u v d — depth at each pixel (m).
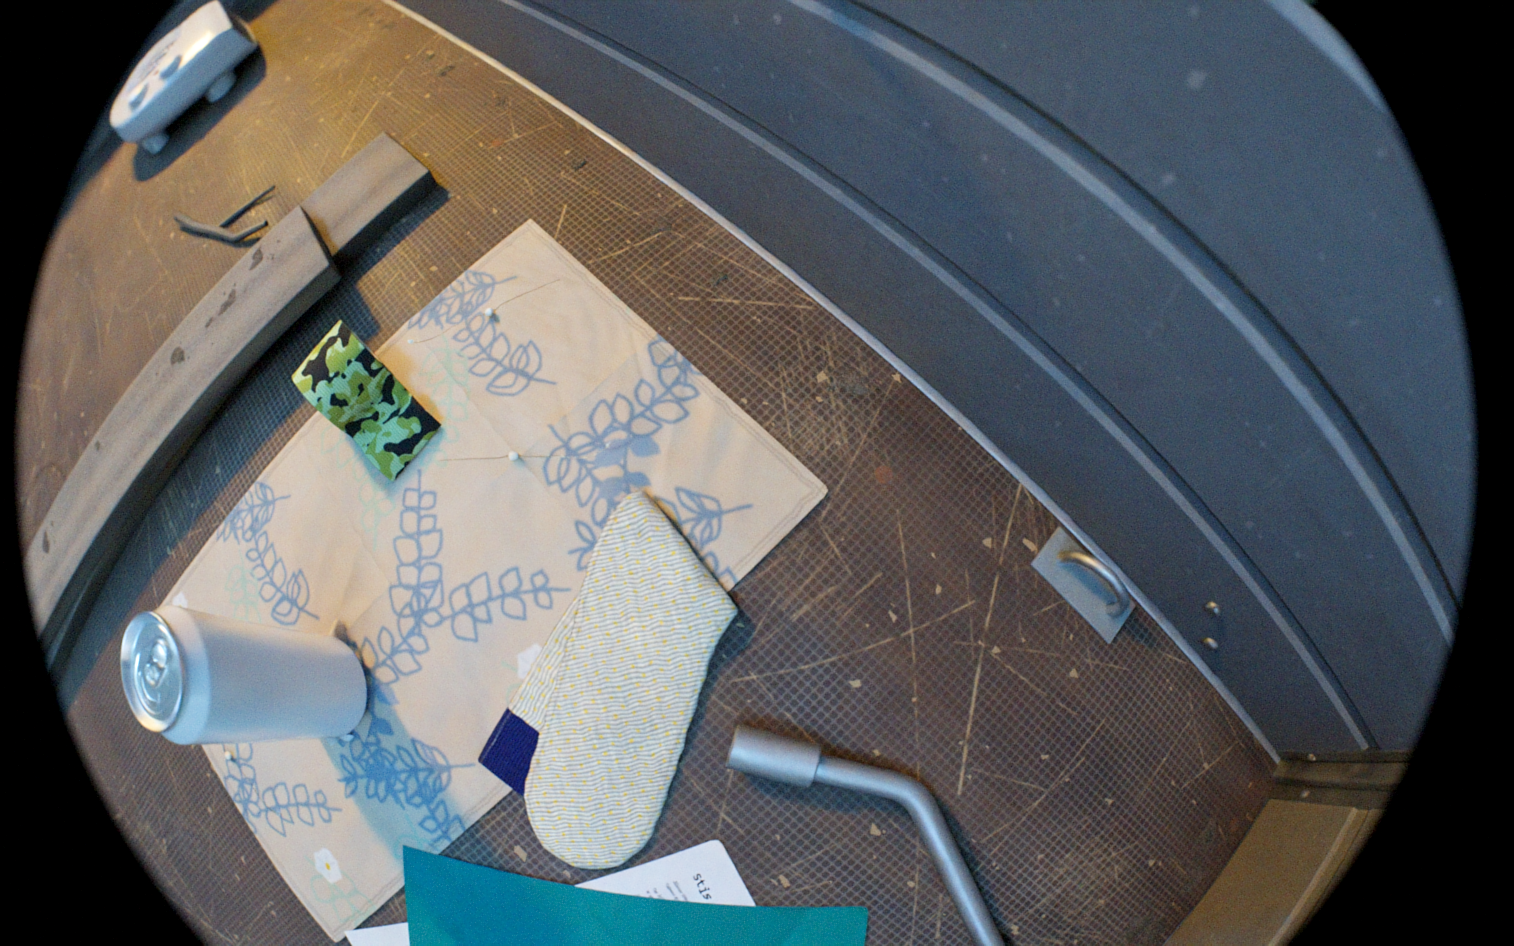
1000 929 0.294
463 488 0.378
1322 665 0.237
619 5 0.316
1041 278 0.255
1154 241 0.192
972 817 0.319
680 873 0.310
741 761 0.311
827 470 0.384
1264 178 0.135
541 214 0.444
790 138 0.315
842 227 0.344
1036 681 0.343
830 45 0.240
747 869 0.312
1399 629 0.170
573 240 0.435
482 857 0.310
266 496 0.376
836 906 0.304
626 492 0.378
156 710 0.178
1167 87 0.142
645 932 0.296
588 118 0.470
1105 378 0.265
